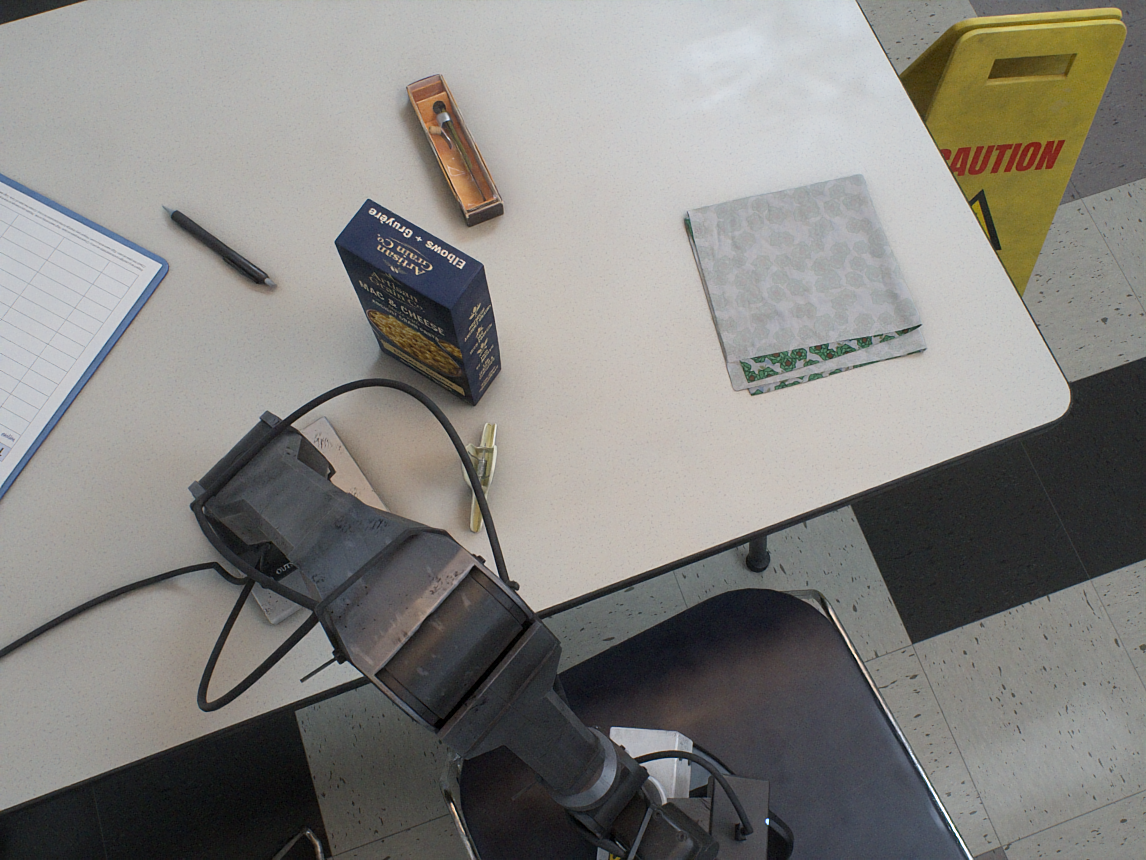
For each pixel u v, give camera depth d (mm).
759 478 937
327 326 981
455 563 555
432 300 762
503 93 1061
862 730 1154
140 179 1028
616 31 1086
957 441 949
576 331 981
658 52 1078
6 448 937
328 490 635
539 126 1050
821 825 1127
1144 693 1605
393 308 829
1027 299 1810
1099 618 1640
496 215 1014
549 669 602
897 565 1664
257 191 1025
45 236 1003
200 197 1022
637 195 1026
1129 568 1665
